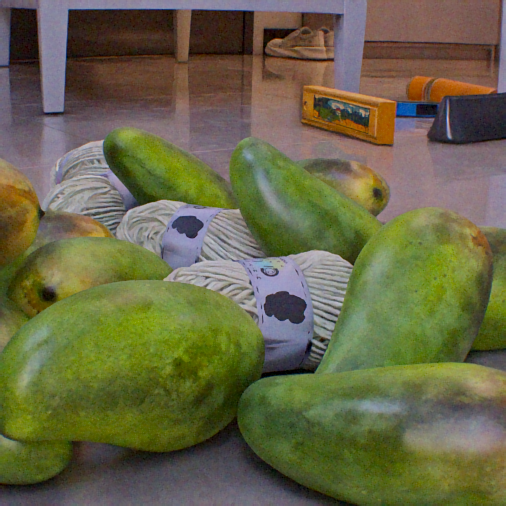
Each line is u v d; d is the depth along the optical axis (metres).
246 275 0.450
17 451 0.336
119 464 0.375
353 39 1.616
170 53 3.068
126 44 2.965
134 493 0.353
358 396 0.334
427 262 0.422
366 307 0.414
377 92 1.994
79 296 0.345
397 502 0.323
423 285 0.416
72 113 1.501
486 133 1.322
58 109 1.480
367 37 3.205
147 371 0.341
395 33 3.277
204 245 0.547
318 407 0.340
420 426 0.315
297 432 0.339
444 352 0.411
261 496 0.353
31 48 2.781
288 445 0.341
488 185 0.990
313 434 0.334
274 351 0.445
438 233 0.434
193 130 1.327
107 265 0.439
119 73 2.315
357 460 0.322
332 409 0.336
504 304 0.486
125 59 2.858
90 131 1.301
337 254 0.504
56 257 0.428
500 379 0.327
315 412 0.339
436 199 0.907
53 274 0.422
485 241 0.453
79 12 2.840
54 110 1.479
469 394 0.318
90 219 0.569
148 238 0.565
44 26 1.428
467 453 0.307
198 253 0.548
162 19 3.015
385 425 0.320
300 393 0.353
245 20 3.193
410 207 0.868
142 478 0.365
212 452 0.388
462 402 0.316
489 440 0.306
